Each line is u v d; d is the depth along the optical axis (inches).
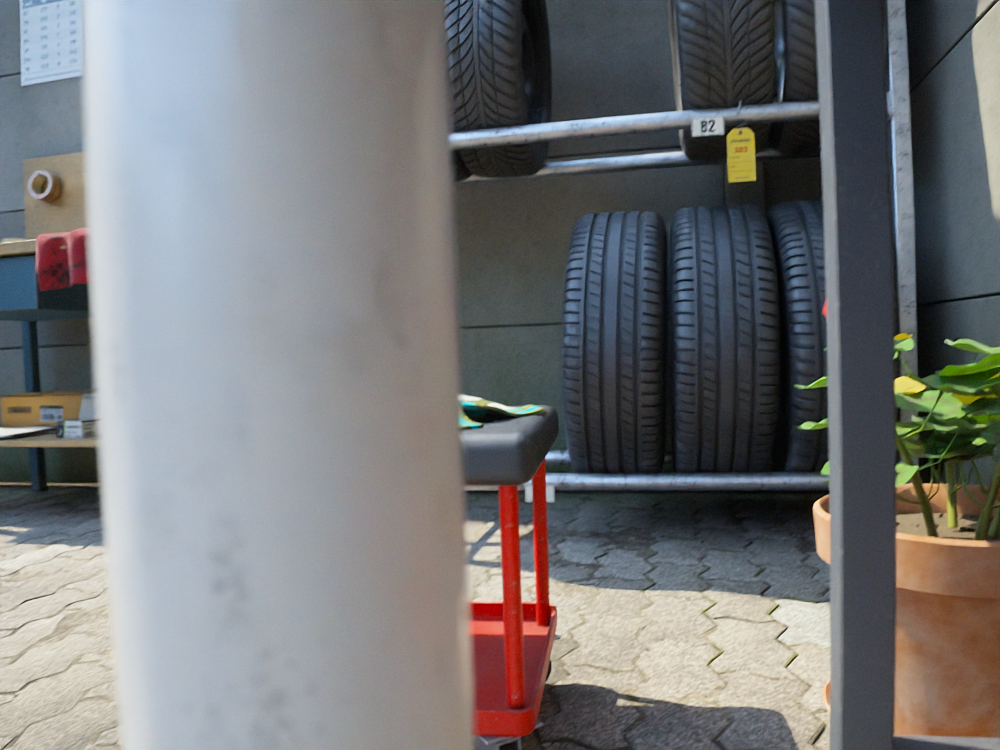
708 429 67.03
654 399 66.76
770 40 65.64
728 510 85.01
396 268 9.12
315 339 8.53
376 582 8.93
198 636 8.51
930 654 30.37
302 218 8.45
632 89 95.77
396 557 9.12
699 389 65.74
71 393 100.72
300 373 8.48
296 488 8.49
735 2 64.74
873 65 20.88
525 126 72.61
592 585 60.61
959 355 64.42
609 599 57.09
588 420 68.96
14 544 79.56
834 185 21.27
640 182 96.10
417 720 9.34
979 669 29.51
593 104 96.88
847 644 21.73
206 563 8.44
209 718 8.53
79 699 42.36
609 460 71.33
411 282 9.32
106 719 39.83
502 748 31.76
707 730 36.95
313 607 8.58
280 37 8.30
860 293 21.24
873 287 21.16
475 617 44.17
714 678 42.77
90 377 114.61
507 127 73.14
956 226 64.03
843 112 21.11
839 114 21.13
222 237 8.29
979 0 56.54
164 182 8.34
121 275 8.68
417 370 9.40
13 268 87.73
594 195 97.39
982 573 28.22
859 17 20.89
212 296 8.31
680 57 68.09
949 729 30.67
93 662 47.65
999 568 27.98
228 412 8.36
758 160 83.49
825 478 68.14
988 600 28.71
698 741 35.94
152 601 8.70
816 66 65.63
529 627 42.67
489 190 100.24
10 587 64.01
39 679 45.15
